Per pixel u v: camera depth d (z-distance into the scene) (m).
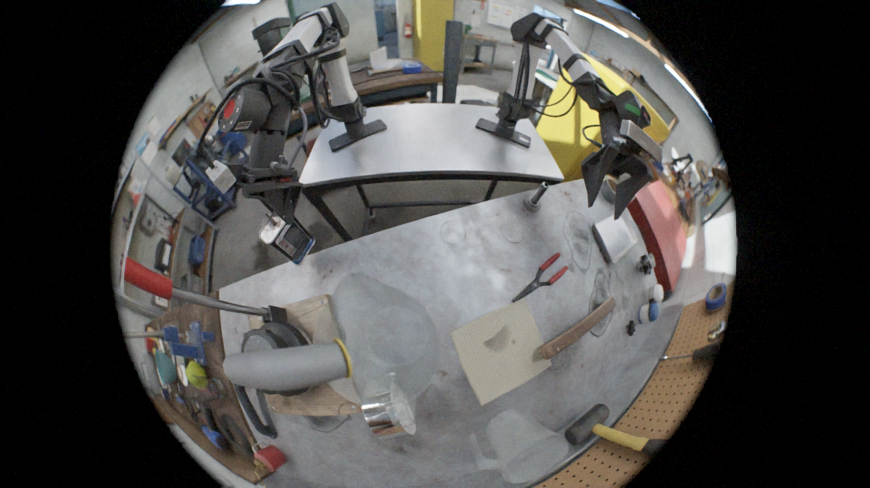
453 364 0.333
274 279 0.395
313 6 1.258
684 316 0.155
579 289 0.379
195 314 0.329
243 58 1.068
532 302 0.375
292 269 0.405
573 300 0.370
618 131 0.177
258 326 0.331
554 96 1.161
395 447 0.255
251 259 1.356
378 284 0.395
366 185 1.612
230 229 1.488
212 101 1.186
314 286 0.391
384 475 0.215
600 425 0.144
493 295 0.384
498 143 0.550
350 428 0.270
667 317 0.251
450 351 0.343
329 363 0.106
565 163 1.191
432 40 2.022
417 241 0.430
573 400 0.271
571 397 0.276
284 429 0.243
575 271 0.397
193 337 0.272
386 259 0.415
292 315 0.347
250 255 1.371
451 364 0.333
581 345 0.326
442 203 1.291
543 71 1.464
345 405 0.280
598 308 0.328
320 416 0.276
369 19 2.197
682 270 0.332
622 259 0.404
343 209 1.523
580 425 0.177
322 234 1.439
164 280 0.072
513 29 0.234
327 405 0.276
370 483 0.197
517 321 0.360
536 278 0.386
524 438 0.248
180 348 0.184
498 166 0.508
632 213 0.518
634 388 0.171
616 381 0.256
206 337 0.279
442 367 0.331
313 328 0.340
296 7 1.047
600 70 0.498
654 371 0.155
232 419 0.206
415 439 0.266
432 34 1.905
